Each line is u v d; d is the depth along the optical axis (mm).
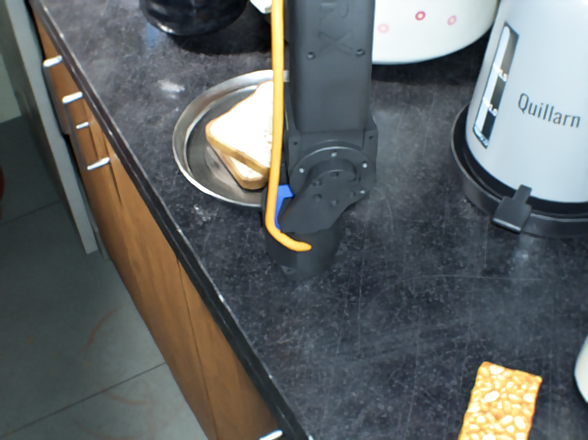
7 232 1798
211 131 697
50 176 1879
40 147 1814
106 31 862
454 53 815
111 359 1556
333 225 591
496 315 589
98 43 846
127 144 731
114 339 1589
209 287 629
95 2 906
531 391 527
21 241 1777
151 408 1479
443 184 684
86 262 1730
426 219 657
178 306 997
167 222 687
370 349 572
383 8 713
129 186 978
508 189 638
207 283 630
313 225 563
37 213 1837
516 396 524
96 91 788
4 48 1717
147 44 841
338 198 545
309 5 444
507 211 605
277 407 578
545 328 579
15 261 1737
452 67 799
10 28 1354
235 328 600
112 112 764
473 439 504
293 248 581
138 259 1185
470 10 740
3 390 1509
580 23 521
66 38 856
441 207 666
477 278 613
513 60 577
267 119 706
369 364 563
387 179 690
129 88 789
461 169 665
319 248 597
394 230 650
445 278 614
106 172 1141
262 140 687
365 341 577
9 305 1653
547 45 545
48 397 1498
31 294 1672
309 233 569
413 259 628
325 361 566
